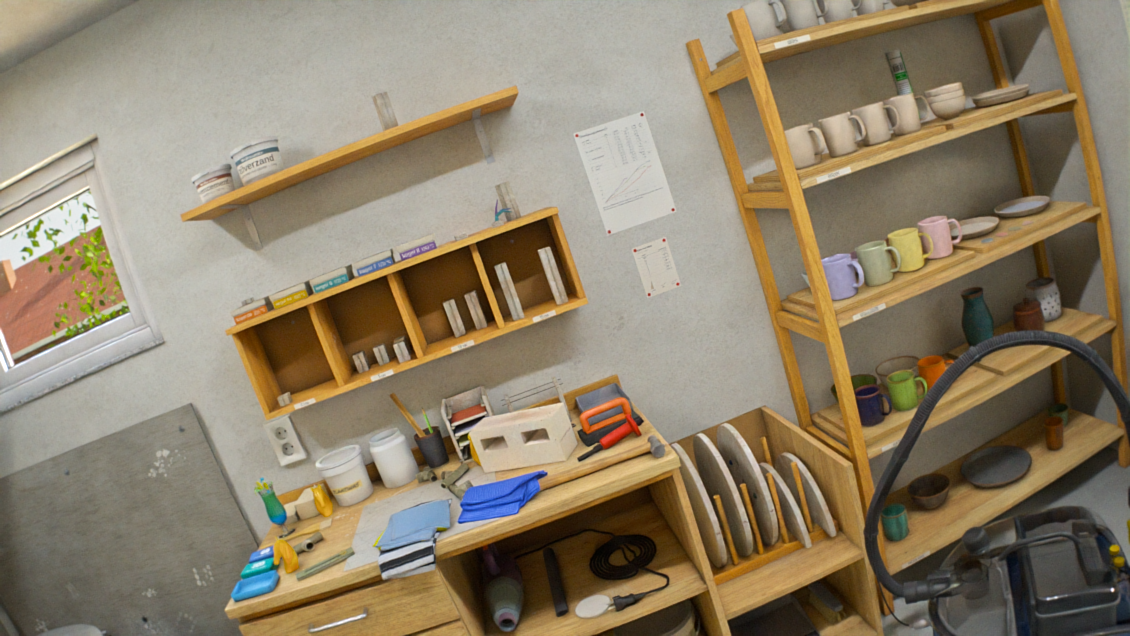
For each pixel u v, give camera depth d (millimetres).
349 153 1684
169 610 1953
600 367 2070
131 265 1875
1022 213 1972
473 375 2020
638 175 2004
